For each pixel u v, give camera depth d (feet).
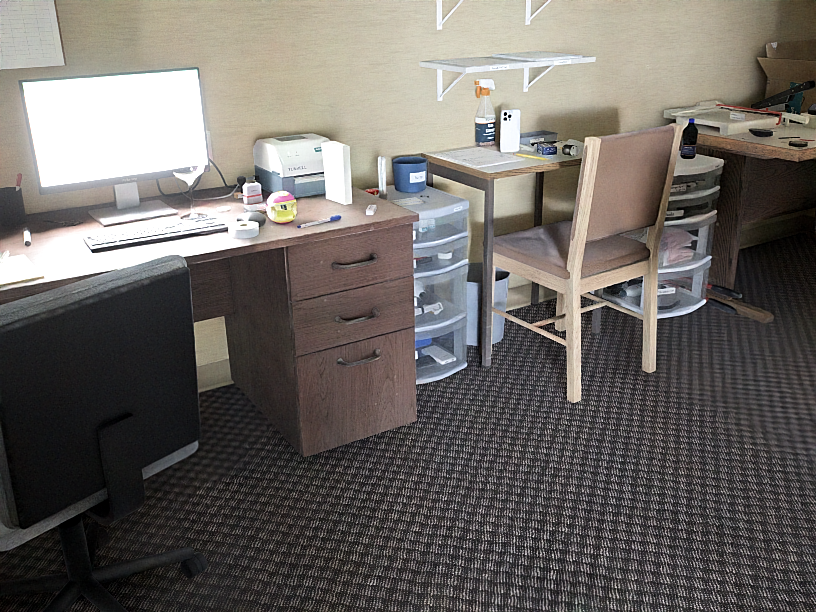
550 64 9.815
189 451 5.880
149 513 7.558
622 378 9.905
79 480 5.004
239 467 8.247
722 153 11.404
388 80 9.866
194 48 8.568
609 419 8.996
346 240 7.683
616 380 9.859
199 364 9.716
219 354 9.813
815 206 12.792
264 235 7.354
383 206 8.217
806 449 8.355
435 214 9.096
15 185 8.077
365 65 9.648
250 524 7.375
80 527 6.019
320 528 7.301
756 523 7.248
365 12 9.442
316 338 7.843
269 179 8.709
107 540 7.077
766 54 13.299
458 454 8.393
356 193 8.742
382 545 7.065
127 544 7.144
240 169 9.238
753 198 11.923
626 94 11.963
